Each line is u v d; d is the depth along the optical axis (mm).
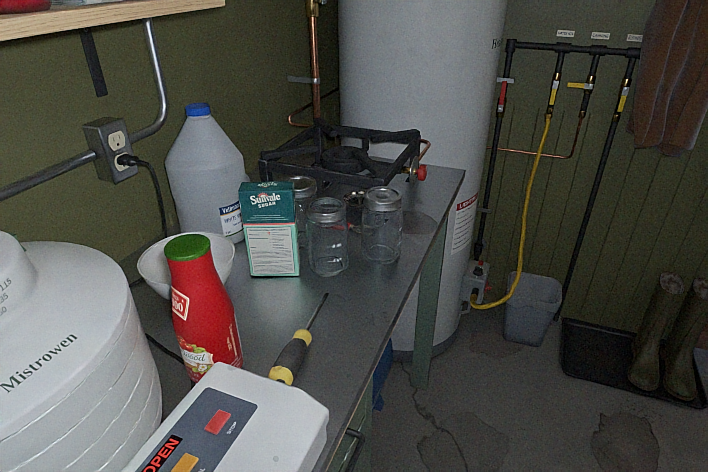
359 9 1212
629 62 1453
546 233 1906
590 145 1671
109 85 785
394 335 1736
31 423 371
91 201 798
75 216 774
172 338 702
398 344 1758
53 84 692
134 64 825
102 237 835
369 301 778
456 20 1158
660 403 1660
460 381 1760
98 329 439
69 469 414
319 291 801
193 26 944
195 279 539
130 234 897
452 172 1242
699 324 1661
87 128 745
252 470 430
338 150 1124
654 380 1693
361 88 1317
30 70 655
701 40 1279
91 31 727
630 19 1437
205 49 991
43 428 381
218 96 1064
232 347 608
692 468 1441
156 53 842
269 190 746
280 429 469
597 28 1483
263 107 1249
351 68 1322
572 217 1831
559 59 1523
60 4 533
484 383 1751
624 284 1887
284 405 492
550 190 1810
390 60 1224
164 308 763
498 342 1938
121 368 461
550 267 1977
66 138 730
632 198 1707
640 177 1660
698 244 1698
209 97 1035
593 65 1494
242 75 1133
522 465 1462
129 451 484
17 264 429
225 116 1103
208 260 544
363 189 1152
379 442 1538
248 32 1120
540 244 1941
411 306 1653
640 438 1539
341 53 1359
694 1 1268
